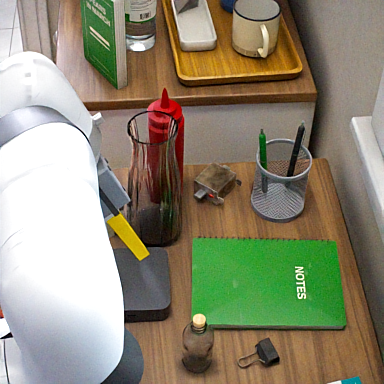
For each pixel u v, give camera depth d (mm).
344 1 1189
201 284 1090
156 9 1346
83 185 542
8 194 528
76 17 1448
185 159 1411
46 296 460
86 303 466
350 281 1113
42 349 473
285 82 1330
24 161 544
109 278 482
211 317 1054
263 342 1022
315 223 1185
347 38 1190
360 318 1070
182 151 1140
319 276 1103
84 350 477
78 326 467
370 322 1065
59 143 561
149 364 1016
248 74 1308
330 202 1214
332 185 1239
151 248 1109
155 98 1297
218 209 1200
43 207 506
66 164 548
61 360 476
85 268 471
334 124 1302
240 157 1420
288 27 1440
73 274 466
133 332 1048
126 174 1245
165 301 1049
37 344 472
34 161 543
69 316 463
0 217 521
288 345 1039
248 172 1254
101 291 473
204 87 1315
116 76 1287
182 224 1178
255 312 1060
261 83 1326
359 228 1189
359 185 1178
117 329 488
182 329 1054
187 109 1323
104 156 1387
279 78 1325
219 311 1060
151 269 1084
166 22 1407
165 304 1045
